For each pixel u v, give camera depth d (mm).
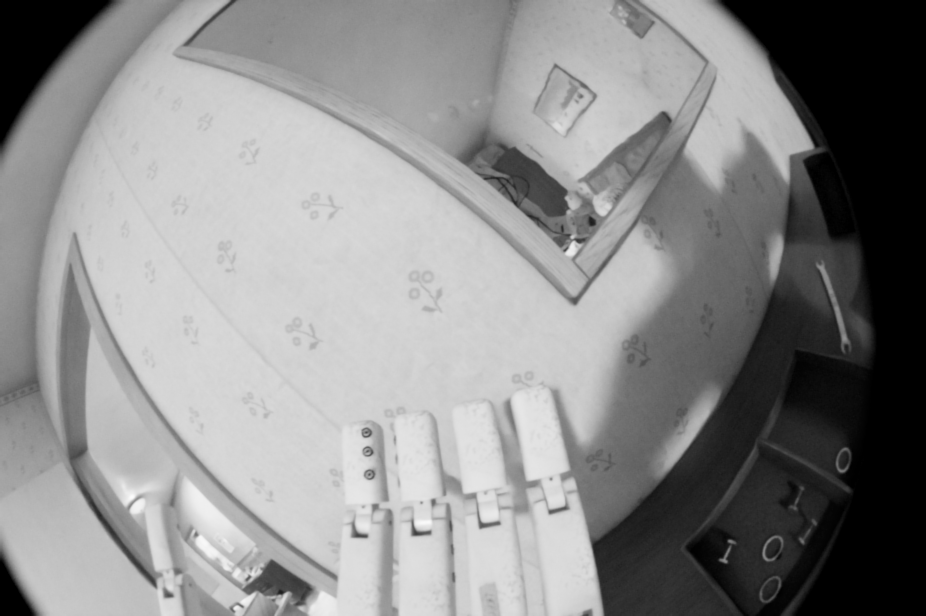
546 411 82
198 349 290
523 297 244
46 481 302
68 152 236
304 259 257
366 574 68
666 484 246
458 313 252
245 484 319
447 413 270
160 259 276
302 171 241
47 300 361
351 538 78
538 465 76
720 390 230
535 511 70
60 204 296
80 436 535
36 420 405
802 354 82
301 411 287
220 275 270
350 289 258
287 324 271
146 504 2352
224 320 279
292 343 274
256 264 263
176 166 250
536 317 245
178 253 271
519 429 84
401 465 88
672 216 206
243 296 271
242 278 268
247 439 303
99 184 268
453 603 60
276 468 306
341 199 243
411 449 89
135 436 1642
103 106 226
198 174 250
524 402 86
